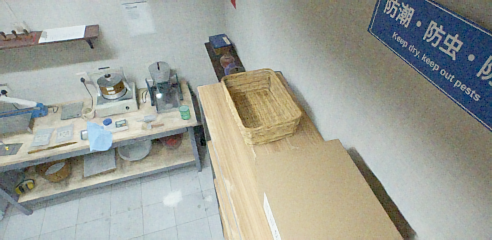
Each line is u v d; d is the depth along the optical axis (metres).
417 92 0.679
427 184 0.712
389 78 0.760
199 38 2.733
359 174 0.841
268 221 0.905
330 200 0.779
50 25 2.259
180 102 2.759
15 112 2.515
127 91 2.626
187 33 2.660
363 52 0.840
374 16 0.751
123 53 2.598
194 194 3.003
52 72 2.516
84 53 2.488
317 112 1.227
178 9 2.483
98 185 2.846
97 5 2.264
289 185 0.811
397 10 0.672
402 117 0.745
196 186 3.071
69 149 2.341
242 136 1.209
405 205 0.809
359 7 0.813
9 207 2.871
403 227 0.839
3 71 2.389
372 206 0.768
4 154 2.284
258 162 0.866
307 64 1.218
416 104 0.690
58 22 2.262
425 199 0.730
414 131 0.715
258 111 1.308
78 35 2.214
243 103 1.345
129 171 2.901
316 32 1.083
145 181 3.104
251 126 1.243
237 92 1.413
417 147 0.717
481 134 0.552
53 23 2.256
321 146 0.914
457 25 0.542
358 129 0.954
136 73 2.776
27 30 2.205
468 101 0.554
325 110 1.152
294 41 1.294
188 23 2.598
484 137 0.548
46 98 2.663
